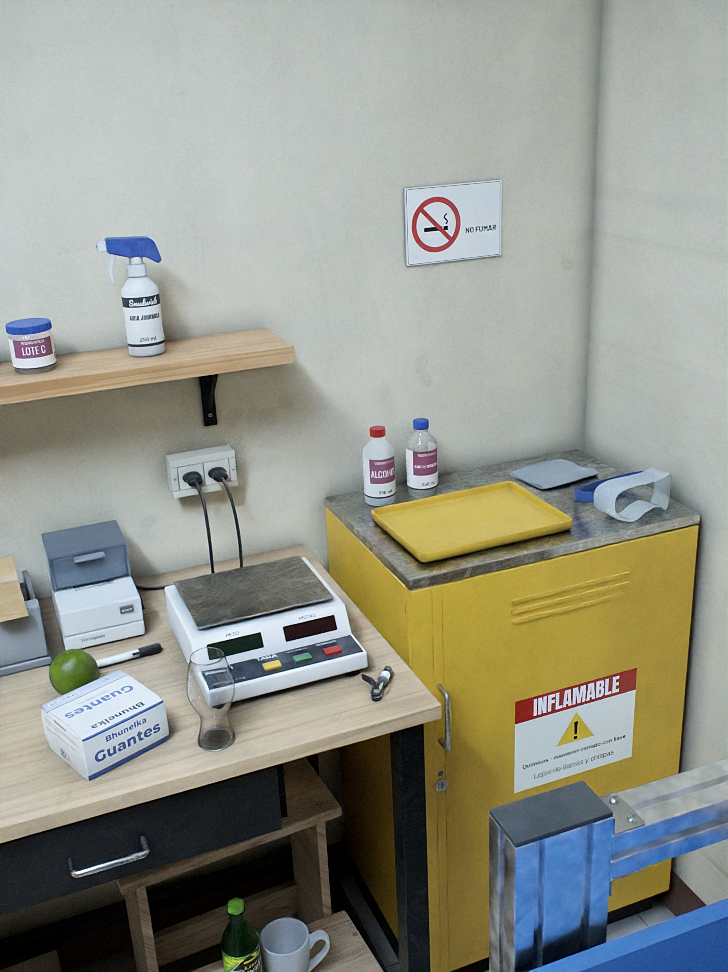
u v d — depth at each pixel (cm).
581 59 190.2
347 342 191.2
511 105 188.0
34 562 182.4
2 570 167.6
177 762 137.9
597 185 199.2
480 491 196.1
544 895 73.9
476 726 180.9
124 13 159.0
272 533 198.4
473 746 182.2
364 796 210.9
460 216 190.9
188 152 169.3
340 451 198.1
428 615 169.0
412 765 152.0
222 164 172.0
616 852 76.2
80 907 210.1
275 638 156.4
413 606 167.2
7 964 207.9
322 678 153.0
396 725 145.8
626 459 206.4
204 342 175.1
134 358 166.8
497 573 171.5
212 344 173.5
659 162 181.0
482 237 194.1
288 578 167.2
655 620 188.9
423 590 166.9
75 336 172.2
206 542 193.8
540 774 190.7
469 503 192.8
